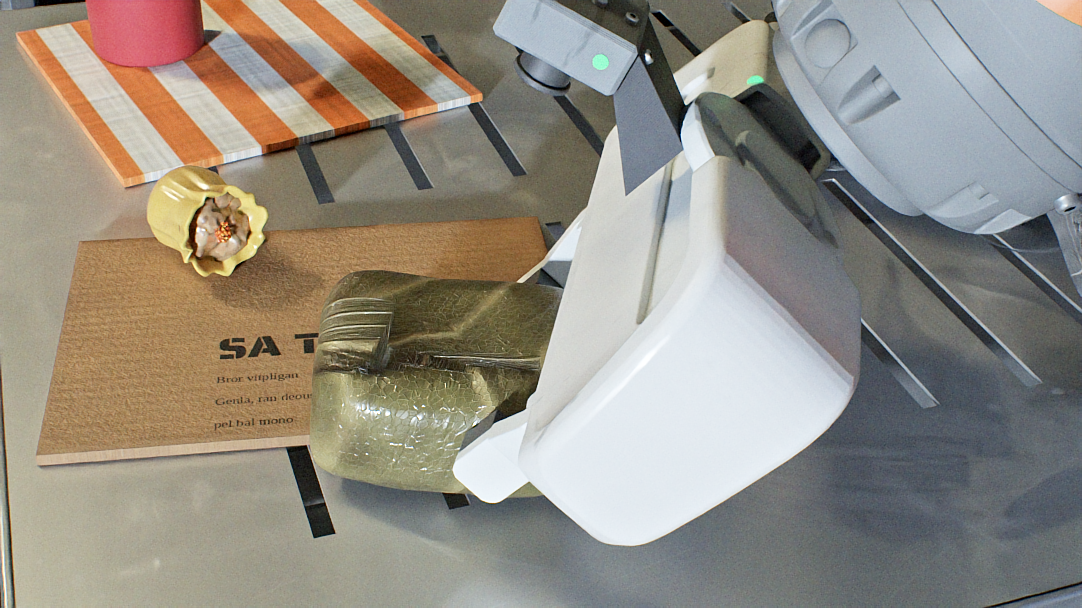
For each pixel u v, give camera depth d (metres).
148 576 0.408
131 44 0.663
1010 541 0.432
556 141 0.635
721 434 0.324
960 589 0.415
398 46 0.701
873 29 0.327
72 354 0.486
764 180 0.381
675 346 0.316
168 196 0.519
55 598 0.400
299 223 0.570
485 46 0.715
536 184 0.602
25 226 0.561
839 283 0.359
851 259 0.562
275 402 0.468
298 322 0.506
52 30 0.703
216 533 0.424
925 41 0.321
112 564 0.412
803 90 0.357
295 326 0.504
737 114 0.405
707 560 0.421
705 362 0.317
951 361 0.508
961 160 0.332
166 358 0.486
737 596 0.410
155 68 0.672
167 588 0.405
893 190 0.359
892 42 0.325
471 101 0.661
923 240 0.575
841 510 0.441
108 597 0.401
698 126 0.378
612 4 0.378
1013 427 0.478
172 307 0.511
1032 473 0.459
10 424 0.462
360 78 0.670
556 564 0.418
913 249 0.569
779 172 0.394
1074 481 0.456
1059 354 0.513
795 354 0.322
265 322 0.505
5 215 0.567
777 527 0.434
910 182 0.340
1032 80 0.315
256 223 0.528
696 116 0.382
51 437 0.450
